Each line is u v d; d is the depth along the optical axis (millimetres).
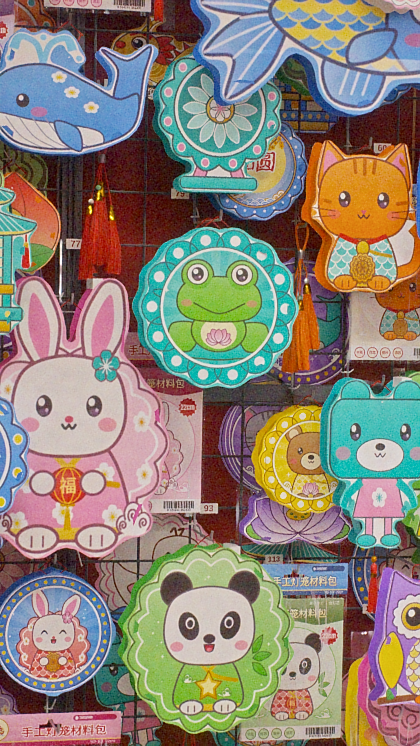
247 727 2694
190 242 2510
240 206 2638
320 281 2653
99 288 2541
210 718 2605
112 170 2690
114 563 2718
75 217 2645
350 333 2702
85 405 2543
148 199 2705
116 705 2728
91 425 2546
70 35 2514
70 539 2547
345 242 2614
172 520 2734
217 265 2520
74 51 2516
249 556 2762
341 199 2610
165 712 2591
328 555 2790
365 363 2792
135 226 2703
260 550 2766
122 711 2730
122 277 2702
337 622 2717
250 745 2776
